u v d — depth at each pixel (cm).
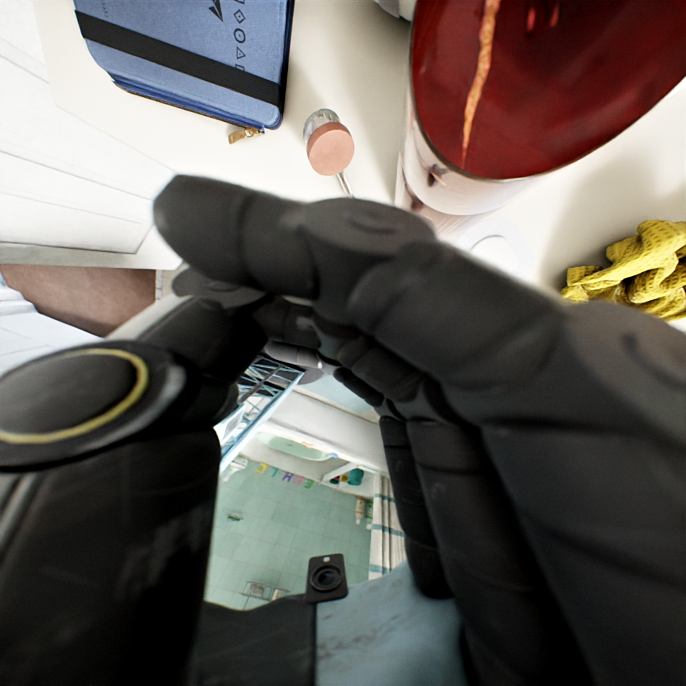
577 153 6.1
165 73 12.7
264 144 14.8
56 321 143.4
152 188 61.0
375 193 15.6
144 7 11.3
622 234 14.9
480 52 5.1
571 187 13.8
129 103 14.5
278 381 107.8
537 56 5.0
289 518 132.9
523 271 17.3
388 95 12.5
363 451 134.1
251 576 104.8
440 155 6.5
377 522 99.4
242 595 98.5
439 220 11.7
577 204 14.3
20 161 41.7
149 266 92.2
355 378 7.6
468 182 7.1
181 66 12.4
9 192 45.6
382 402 7.5
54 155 43.6
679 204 13.6
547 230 15.4
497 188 7.2
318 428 132.4
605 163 12.9
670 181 13.0
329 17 11.2
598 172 13.2
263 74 12.2
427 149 6.7
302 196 16.4
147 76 12.9
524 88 5.4
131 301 124.1
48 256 63.1
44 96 36.2
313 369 98.2
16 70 32.5
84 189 52.0
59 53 13.5
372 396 7.5
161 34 11.8
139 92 13.7
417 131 6.5
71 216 56.4
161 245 84.2
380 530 96.0
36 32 30.5
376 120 13.2
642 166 12.8
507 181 6.7
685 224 12.0
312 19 11.3
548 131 5.8
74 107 15.0
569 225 15.1
